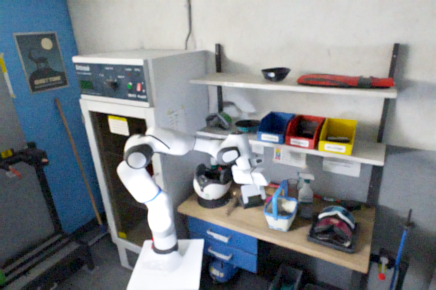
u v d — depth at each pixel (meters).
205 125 2.045
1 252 2.236
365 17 1.424
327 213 1.513
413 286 1.798
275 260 2.277
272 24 1.651
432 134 1.462
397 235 1.733
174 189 1.839
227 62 1.872
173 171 1.800
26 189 2.326
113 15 2.194
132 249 2.173
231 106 1.975
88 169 2.811
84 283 2.322
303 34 1.590
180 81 1.723
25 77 2.197
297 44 1.624
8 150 2.045
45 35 2.276
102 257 2.578
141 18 2.078
